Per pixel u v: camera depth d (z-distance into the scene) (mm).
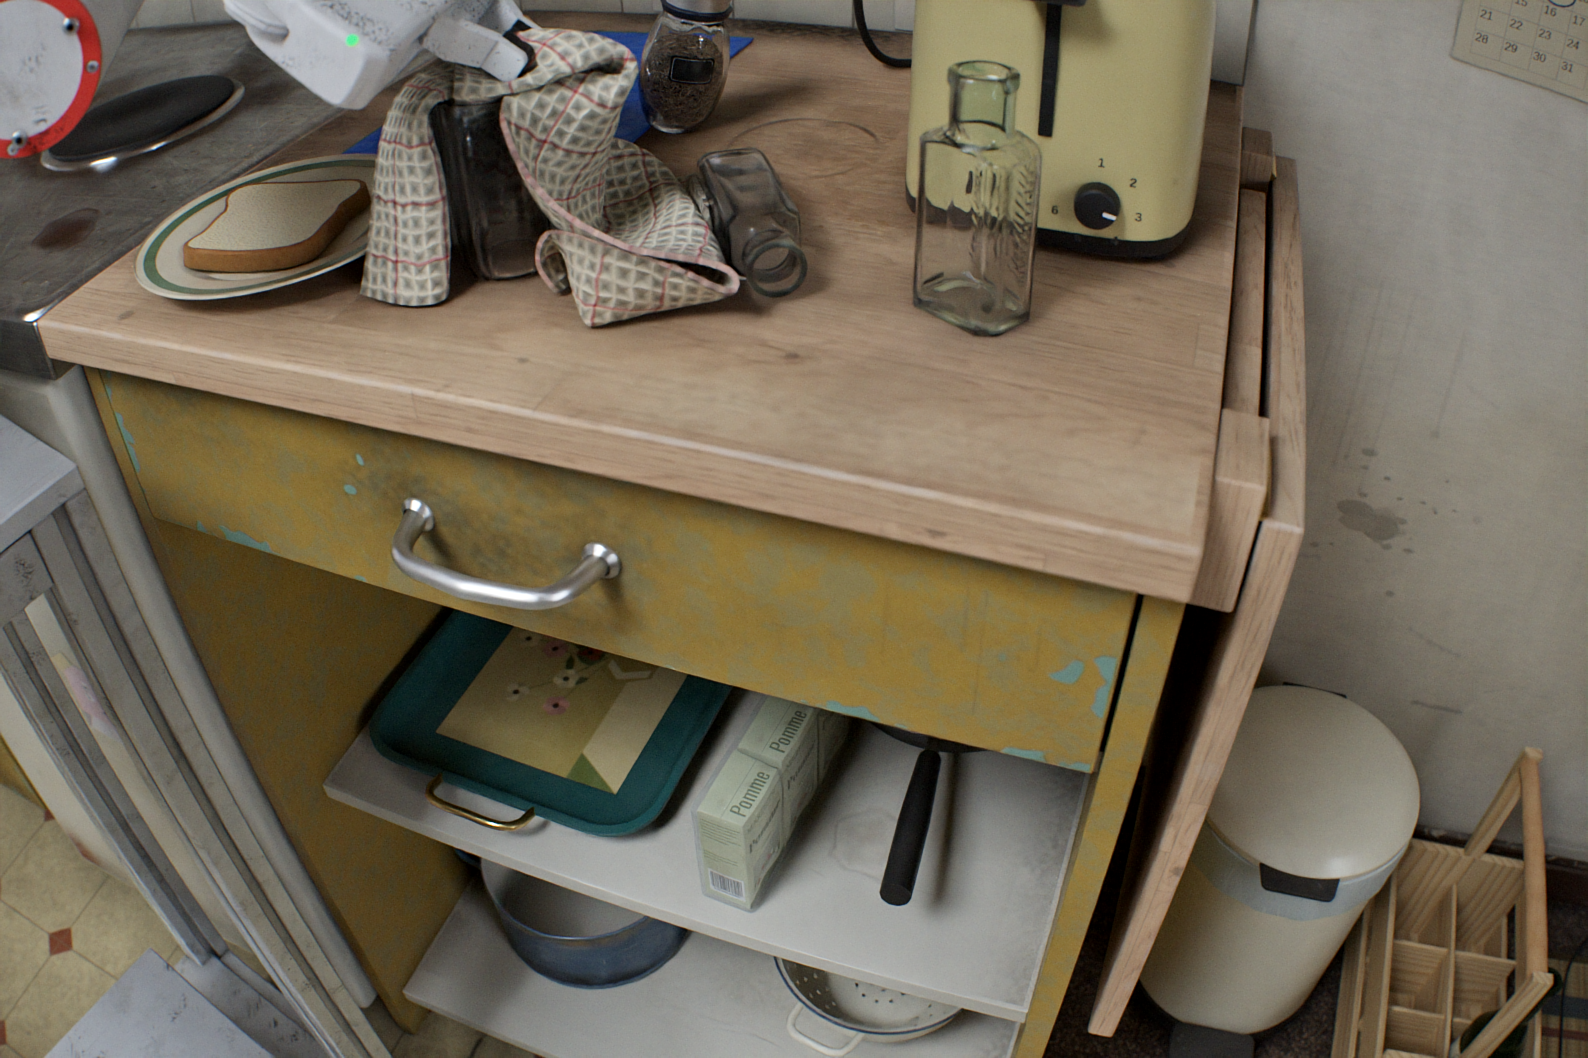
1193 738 587
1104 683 522
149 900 1022
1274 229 704
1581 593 1023
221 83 905
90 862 1335
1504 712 1144
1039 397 512
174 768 651
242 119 845
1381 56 808
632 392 517
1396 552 1080
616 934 1105
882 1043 1123
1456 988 1155
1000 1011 822
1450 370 947
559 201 579
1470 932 1220
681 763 963
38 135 401
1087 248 605
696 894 896
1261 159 760
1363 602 1129
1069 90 554
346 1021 885
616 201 638
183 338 570
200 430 638
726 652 593
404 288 575
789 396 513
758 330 556
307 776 947
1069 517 450
